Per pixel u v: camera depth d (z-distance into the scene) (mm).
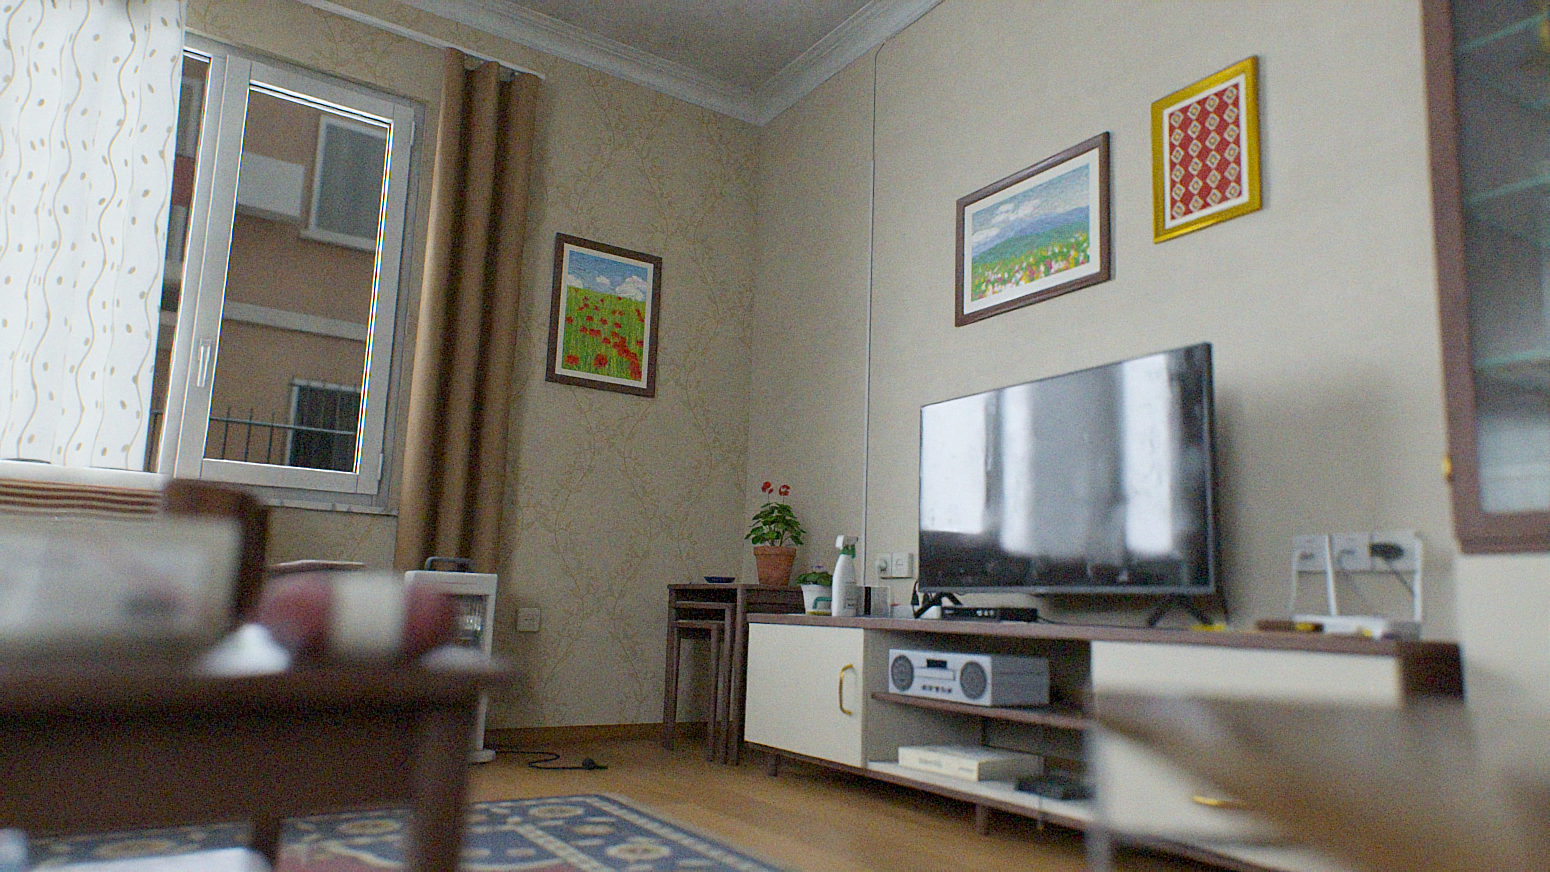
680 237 4392
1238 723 619
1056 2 3211
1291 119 2500
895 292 3712
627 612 4054
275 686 775
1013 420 2764
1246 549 2458
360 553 3541
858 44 4073
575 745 3800
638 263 4254
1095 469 2514
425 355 3628
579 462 4017
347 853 2078
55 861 1985
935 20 3710
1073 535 2546
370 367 3640
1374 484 2233
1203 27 2745
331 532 3499
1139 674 2079
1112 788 2101
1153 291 2769
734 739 3436
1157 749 674
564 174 4129
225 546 926
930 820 2620
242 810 796
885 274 3775
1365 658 1722
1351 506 2267
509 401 3780
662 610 4139
